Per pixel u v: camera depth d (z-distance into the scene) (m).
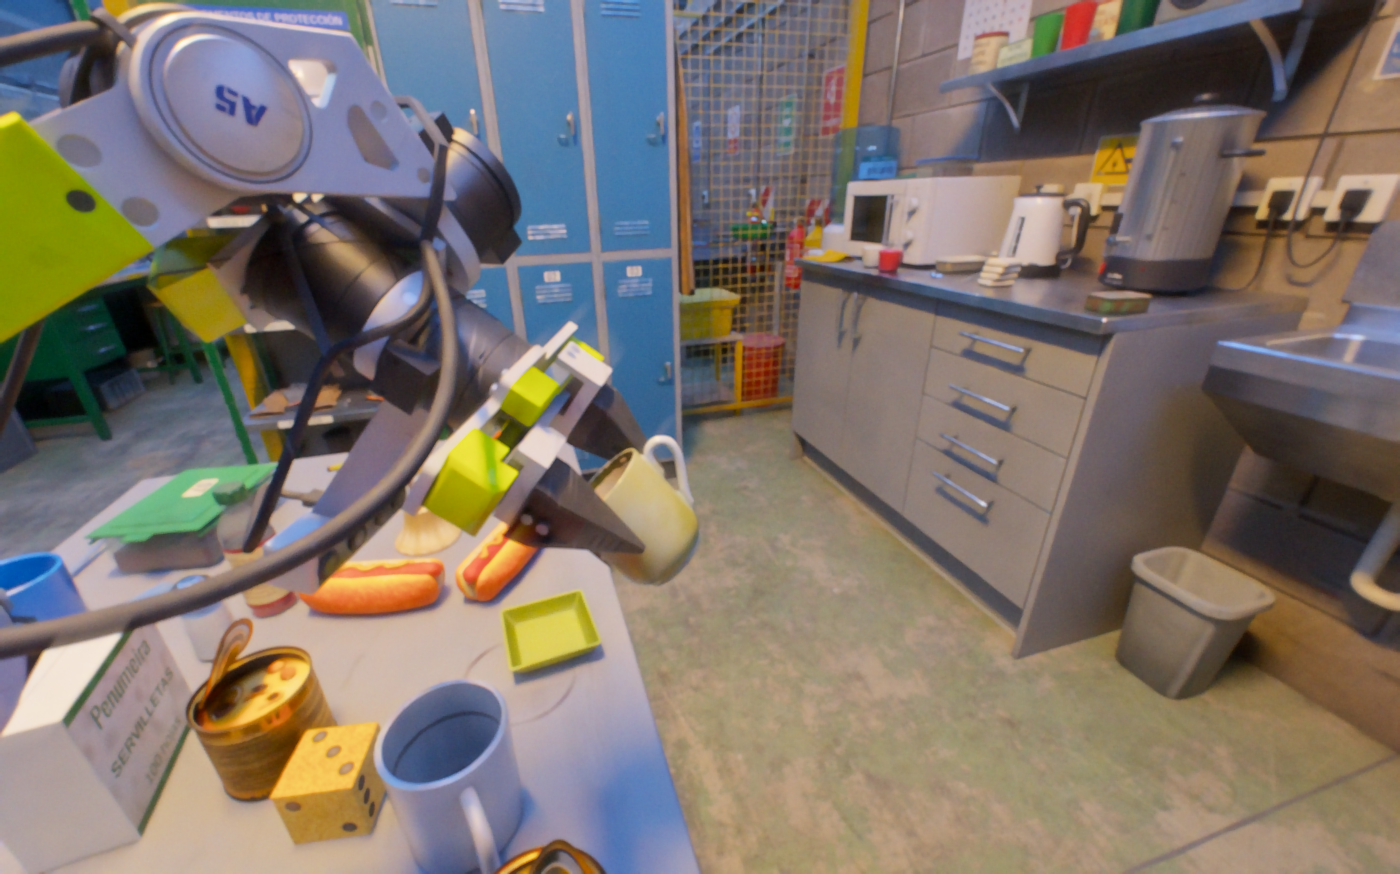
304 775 0.377
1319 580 1.281
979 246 1.853
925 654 1.488
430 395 0.243
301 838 0.382
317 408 2.041
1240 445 1.371
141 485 0.892
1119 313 1.127
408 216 0.255
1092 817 1.095
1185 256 1.225
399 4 1.560
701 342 2.832
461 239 0.257
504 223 0.288
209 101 0.167
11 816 0.351
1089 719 1.295
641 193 1.934
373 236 0.264
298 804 0.369
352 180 0.206
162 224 0.173
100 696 0.377
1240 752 1.210
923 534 1.848
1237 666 1.424
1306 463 1.097
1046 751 1.224
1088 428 1.190
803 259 2.168
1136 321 1.106
